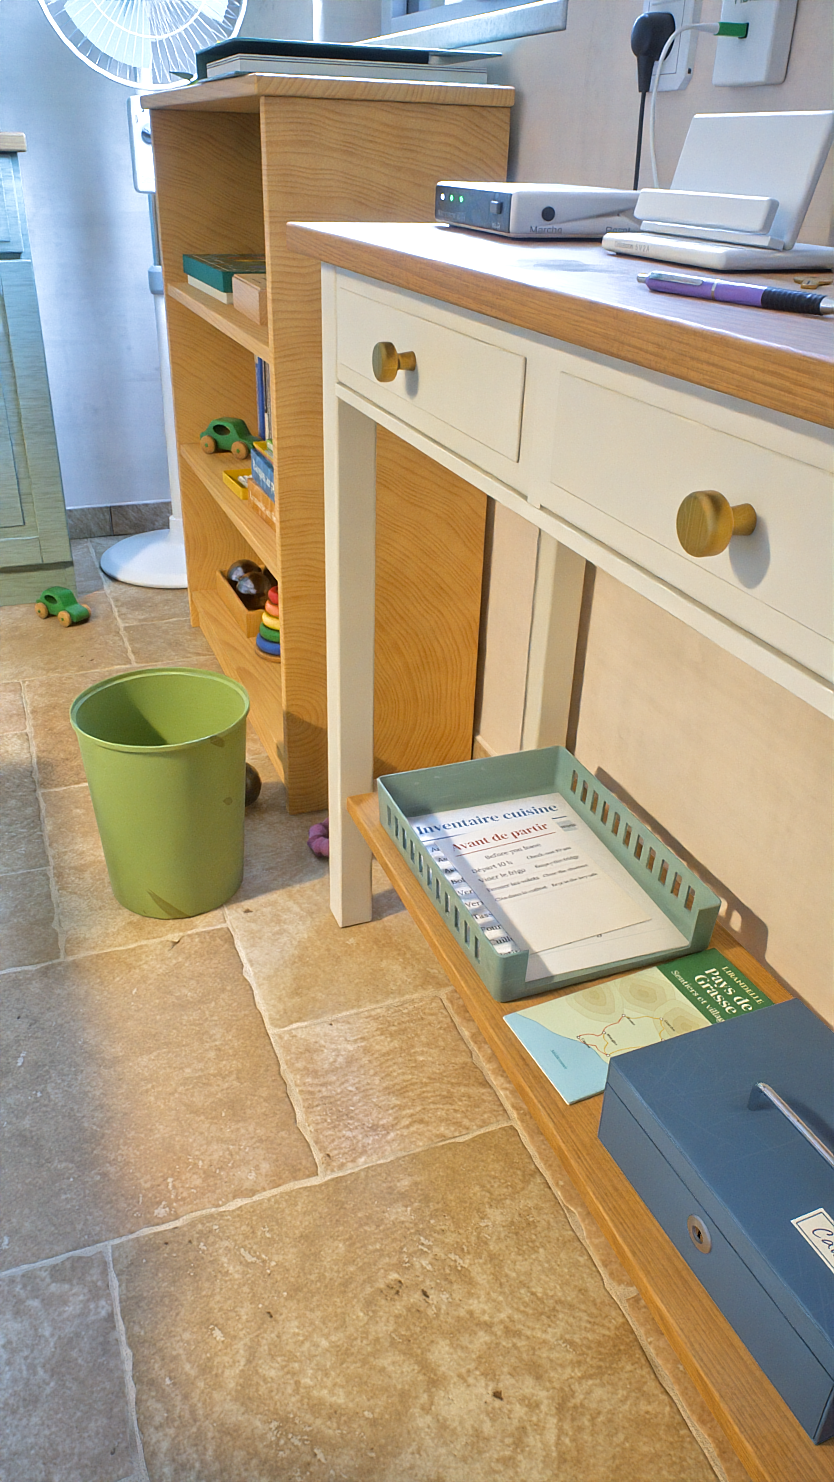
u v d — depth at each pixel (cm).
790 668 48.6
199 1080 114.8
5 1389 86.0
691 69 96.8
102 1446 82.5
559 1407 86.0
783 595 47.8
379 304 89.1
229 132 182.7
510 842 119.6
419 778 122.9
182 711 144.6
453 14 163.2
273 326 126.9
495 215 88.2
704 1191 71.5
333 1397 86.1
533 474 68.9
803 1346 64.2
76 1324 90.9
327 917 139.7
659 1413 85.8
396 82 118.7
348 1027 122.3
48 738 179.5
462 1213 101.3
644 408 55.7
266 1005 125.2
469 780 125.7
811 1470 63.7
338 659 119.1
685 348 47.4
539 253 77.4
